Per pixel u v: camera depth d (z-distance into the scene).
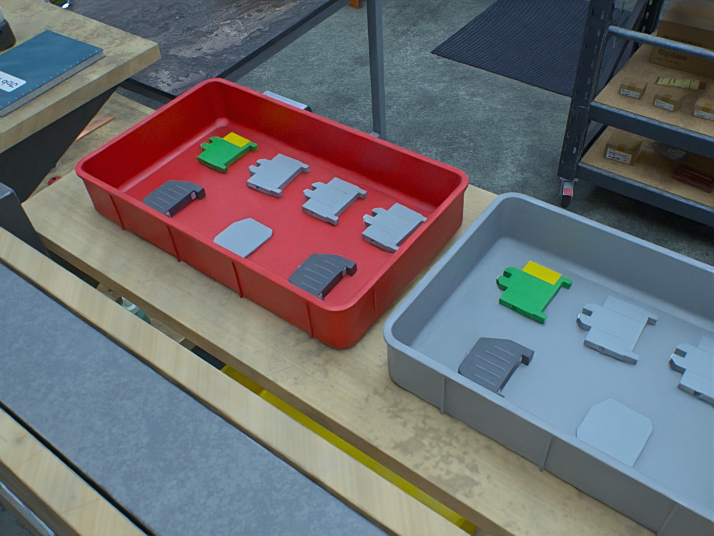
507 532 0.392
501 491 0.408
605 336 0.470
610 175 2.379
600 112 2.248
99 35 0.850
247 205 0.601
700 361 0.451
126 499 0.312
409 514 0.299
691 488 0.399
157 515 0.306
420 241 0.499
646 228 2.467
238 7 2.013
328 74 3.344
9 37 0.834
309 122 0.615
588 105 2.245
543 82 3.159
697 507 0.344
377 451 0.436
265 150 0.656
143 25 1.970
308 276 0.522
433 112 3.062
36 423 0.343
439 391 0.430
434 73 3.290
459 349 0.478
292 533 0.296
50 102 0.747
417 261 0.510
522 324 0.490
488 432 0.424
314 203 0.586
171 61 1.814
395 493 0.306
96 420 0.342
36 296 0.405
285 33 1.904
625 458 0.411
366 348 0.488
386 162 0.584
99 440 0.334
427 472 0.419
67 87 0.767
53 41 0.827
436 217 0.506
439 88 3.195
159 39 1.905
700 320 0.481
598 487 0.387
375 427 0.443
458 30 3.570
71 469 0.326
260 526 0.299
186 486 0.315
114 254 0.572
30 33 0.865
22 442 0.336
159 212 0.530
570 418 0.435
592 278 0.516
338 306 0.451
